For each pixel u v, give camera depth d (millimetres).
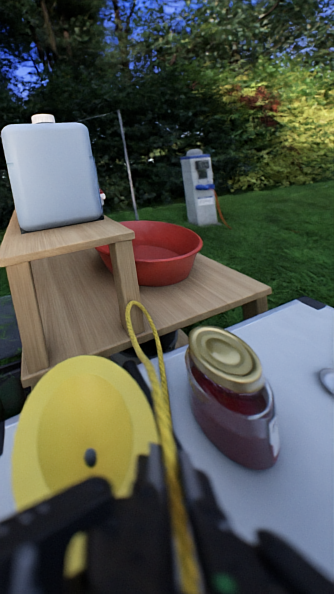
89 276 505
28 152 335
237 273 457
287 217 1889
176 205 2883
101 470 122
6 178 2884
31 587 53
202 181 1870
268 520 141
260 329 292
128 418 133
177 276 429
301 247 1271
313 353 251
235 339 199
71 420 144
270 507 146
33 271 558
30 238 319
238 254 1305
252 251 1244
